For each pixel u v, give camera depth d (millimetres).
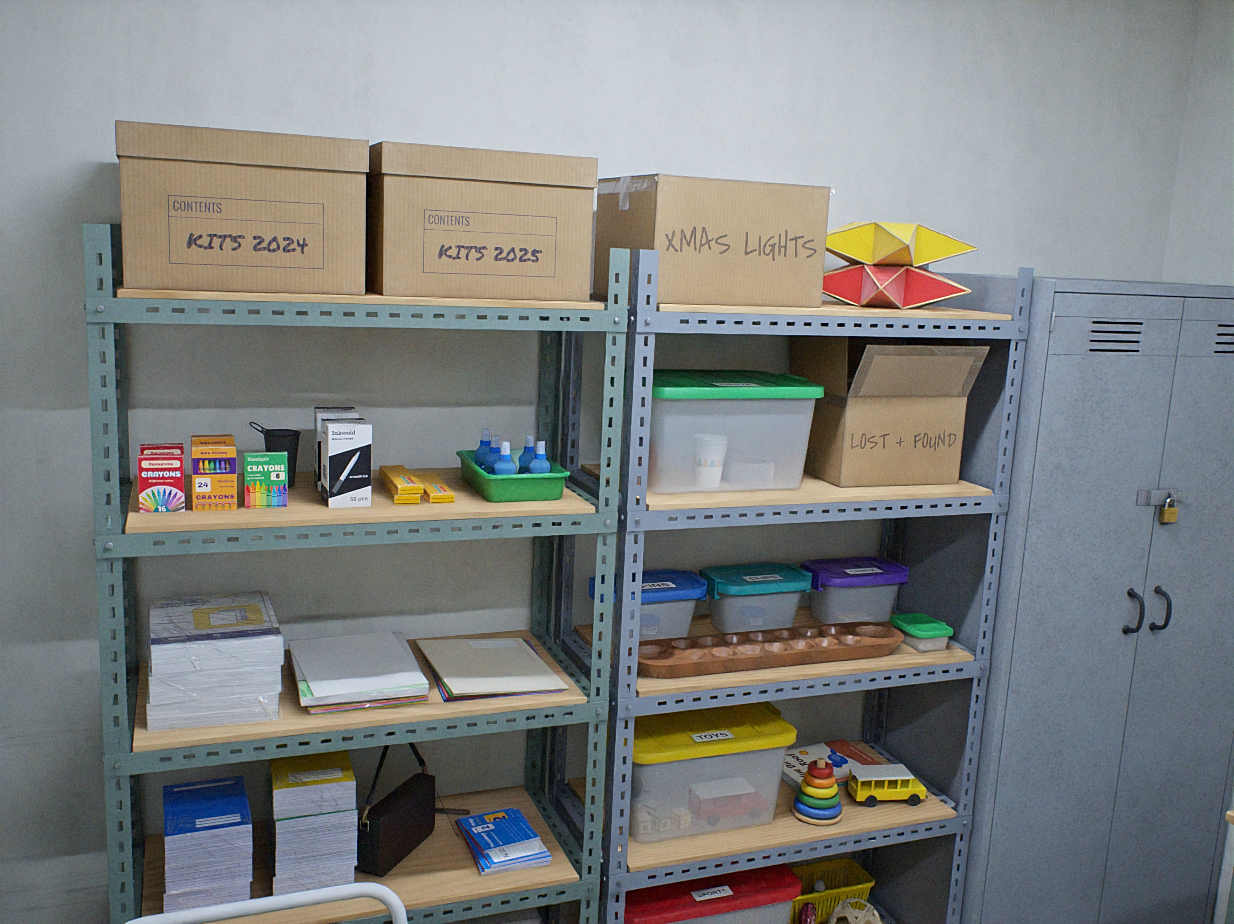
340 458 1995
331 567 2377
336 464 1994
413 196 1926
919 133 2693
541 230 2023
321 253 1894
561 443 2512
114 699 2098
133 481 2140
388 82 2234
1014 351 2398
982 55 2715
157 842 2300
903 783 2631
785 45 2526
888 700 2914
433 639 2455
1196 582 2676
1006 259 2853
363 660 2204
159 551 1843
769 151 2560
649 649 2378
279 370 2263
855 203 2666
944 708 2699
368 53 2211
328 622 2397
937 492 2396
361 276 1925
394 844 2240
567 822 2533
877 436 2399
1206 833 2859
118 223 2108
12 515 2137
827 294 2447
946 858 2705
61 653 2215
